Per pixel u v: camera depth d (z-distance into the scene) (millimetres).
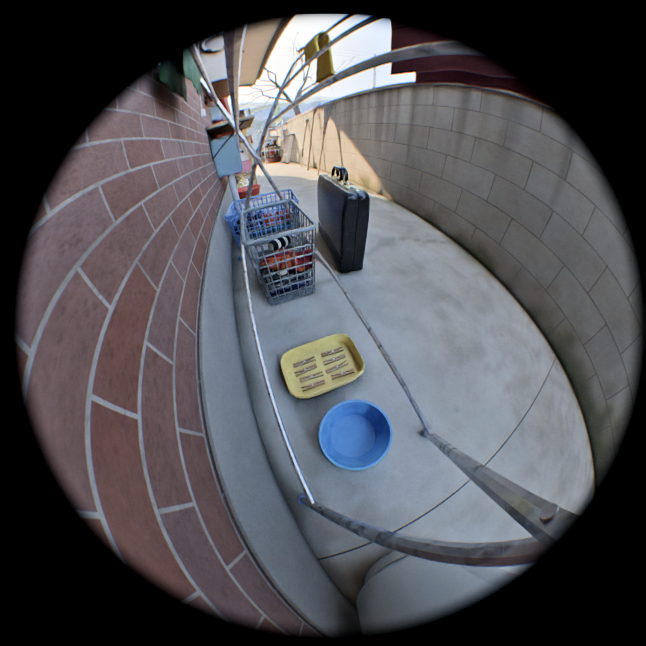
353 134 1410
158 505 70
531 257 591
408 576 111
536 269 584
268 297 691
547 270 517
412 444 437
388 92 692
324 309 714
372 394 530
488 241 832
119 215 116
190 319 323
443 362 580
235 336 597
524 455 332
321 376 561
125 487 50
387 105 816
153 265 212
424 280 819
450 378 545
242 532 144
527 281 665
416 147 921
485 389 509
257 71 920
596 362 259
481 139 473
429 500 330
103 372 86
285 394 531
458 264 920
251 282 812
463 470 126
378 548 254
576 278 349
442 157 798
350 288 779
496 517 225
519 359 562
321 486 380
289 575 118
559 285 465
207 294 432
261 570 100
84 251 66
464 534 225
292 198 1018
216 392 315
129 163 100
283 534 220
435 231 1153
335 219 696
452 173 813
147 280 193
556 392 435
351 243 713
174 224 297
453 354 596
